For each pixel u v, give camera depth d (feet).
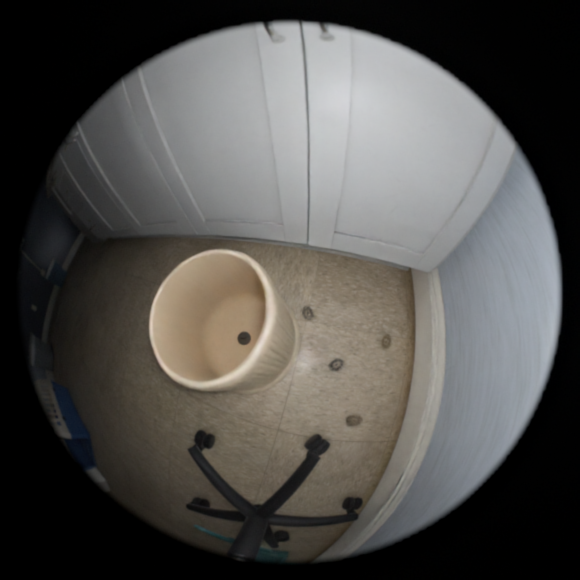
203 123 0.540
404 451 0.727
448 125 0.230
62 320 1.751
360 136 0.526
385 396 1.126
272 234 1.351
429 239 0.916
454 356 0.747
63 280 2.599
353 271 1.669
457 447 0.313
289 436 1.057
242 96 0.404
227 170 0.869
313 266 1.724
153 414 1.100
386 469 0.759
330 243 1.279
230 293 1.404
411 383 1.136
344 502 0.602
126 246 2.330
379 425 1.014
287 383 1.266
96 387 1.124
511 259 0.318
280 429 1.090
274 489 0.784
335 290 1.592
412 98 0.218
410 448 0.689
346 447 0.963
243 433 1.077
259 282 1.043
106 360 1.344
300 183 0.865
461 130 0.199
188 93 0.321
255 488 0.786
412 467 0.528
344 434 1.024
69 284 2.391
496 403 0.227
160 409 1.137
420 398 0.915
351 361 1.301
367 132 0.492
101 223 1.576
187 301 1.060
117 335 1.513
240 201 1.112
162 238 2.201
